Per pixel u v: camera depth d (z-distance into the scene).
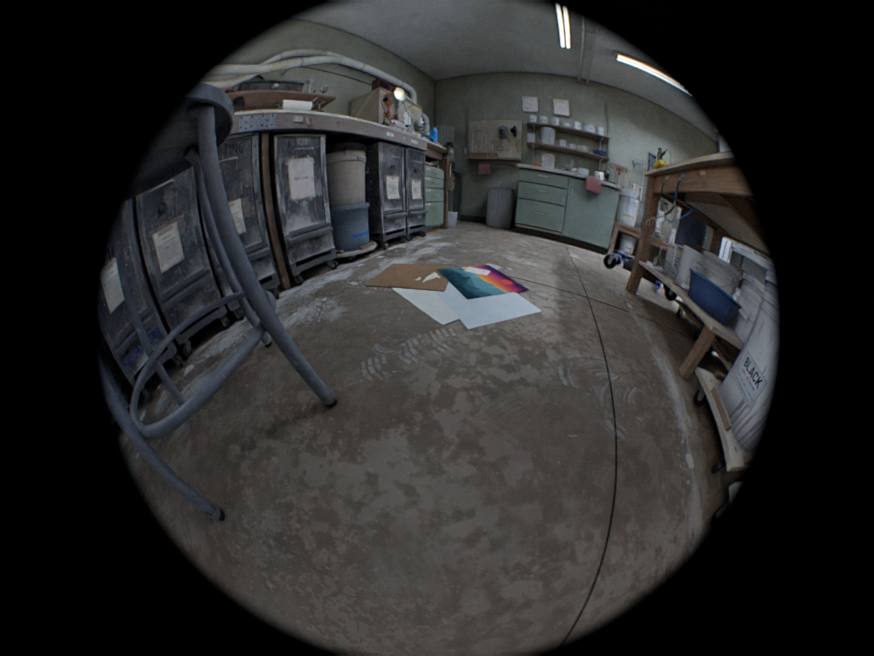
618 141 1.241
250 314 0.412
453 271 0.970
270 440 0.274
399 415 0.358
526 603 0.075
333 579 0.104
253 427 0.285
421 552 0.163
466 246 1.454
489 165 2.329
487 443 0.310
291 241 0.740
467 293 0.774
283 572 0.083
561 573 0.103
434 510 0.218
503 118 1.859
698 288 0.319
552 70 0.945
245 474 0.199
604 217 1.580
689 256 0.414
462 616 0.072
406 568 0.140
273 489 0.199
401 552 0.161
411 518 0.207
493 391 0.404
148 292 0.186
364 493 0.232
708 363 0.356
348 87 0.976
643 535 0.090
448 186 1.910
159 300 0.251
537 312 0.670
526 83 1.324
